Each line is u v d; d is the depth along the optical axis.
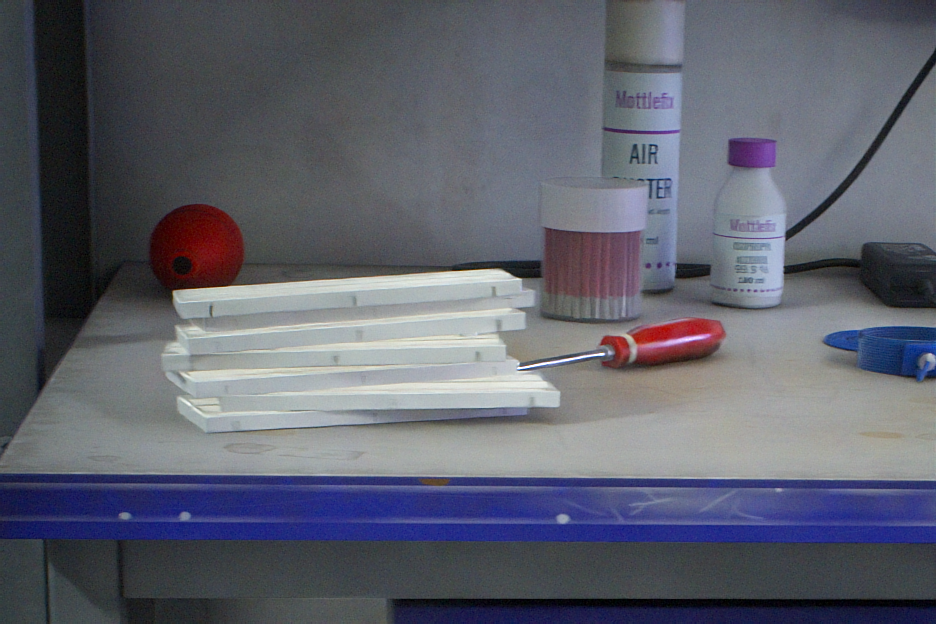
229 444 1.203
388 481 1.151
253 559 1.199
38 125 1.717
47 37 1.698
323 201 1.753
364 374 1.253
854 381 1.411
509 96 1.747
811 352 1.494
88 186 1.728
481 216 1.768
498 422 1.273
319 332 1.238
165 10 1.705
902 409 1.340
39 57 1.701
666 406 1.326
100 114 1.719
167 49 1.712
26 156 1.385
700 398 1.350
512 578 1.216
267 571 1.201
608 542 1.216
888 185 1.794
